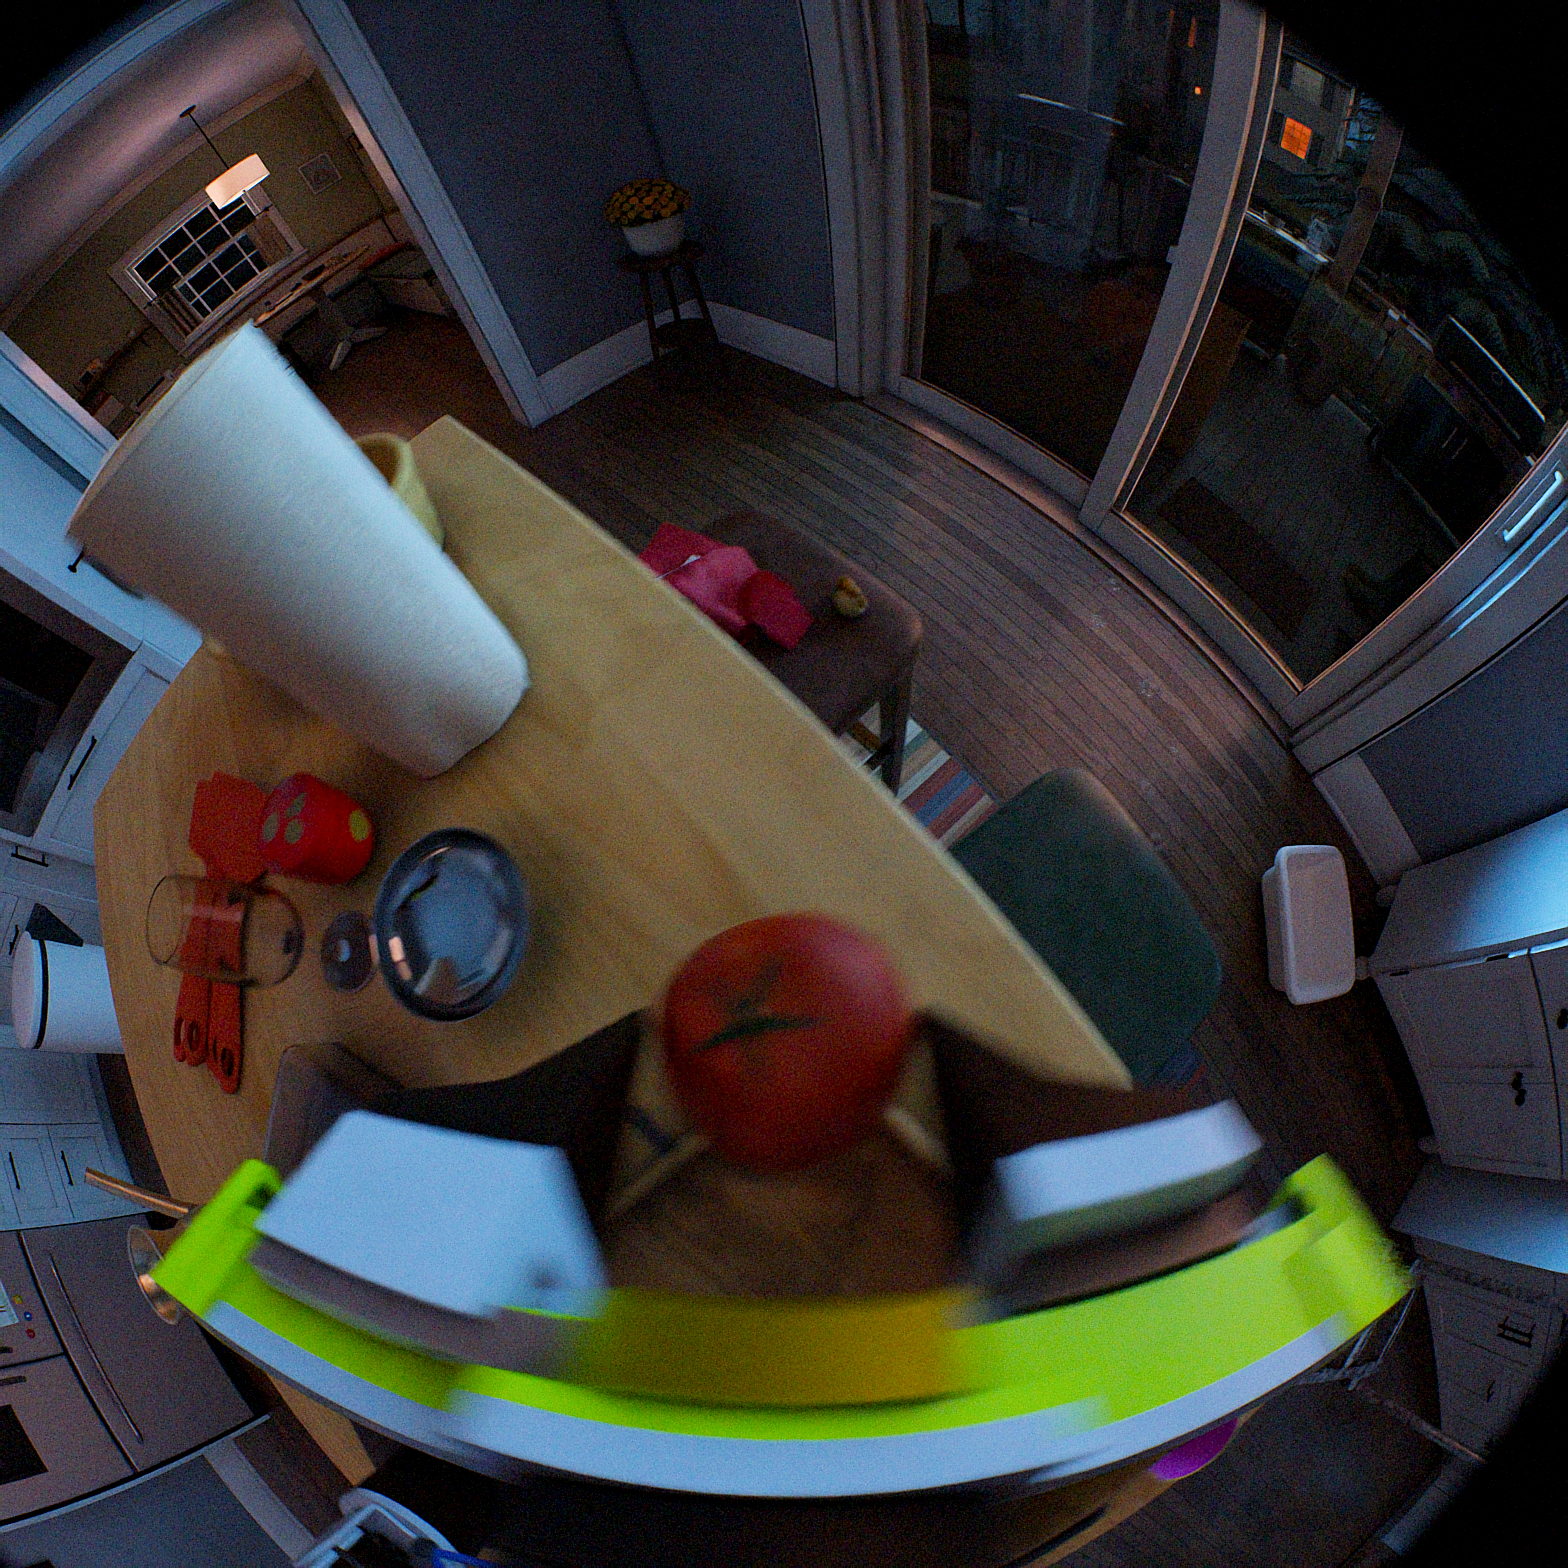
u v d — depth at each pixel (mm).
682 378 1757
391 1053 304
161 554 130
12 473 488
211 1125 318
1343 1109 722
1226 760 1044
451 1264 52
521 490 413
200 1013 317
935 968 263
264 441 134
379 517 205
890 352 1379
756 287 1423
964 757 1190
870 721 1247
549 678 350
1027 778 1149
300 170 1526
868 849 285
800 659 619
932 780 1185
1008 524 1328
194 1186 307
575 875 311
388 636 237
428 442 478
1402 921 653
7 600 547
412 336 2591
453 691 295
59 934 936
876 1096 108
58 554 667
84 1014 932
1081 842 508
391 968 274
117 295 1333
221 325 2307
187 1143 319
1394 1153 599
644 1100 272
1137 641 1170
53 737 851
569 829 319
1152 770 1087
